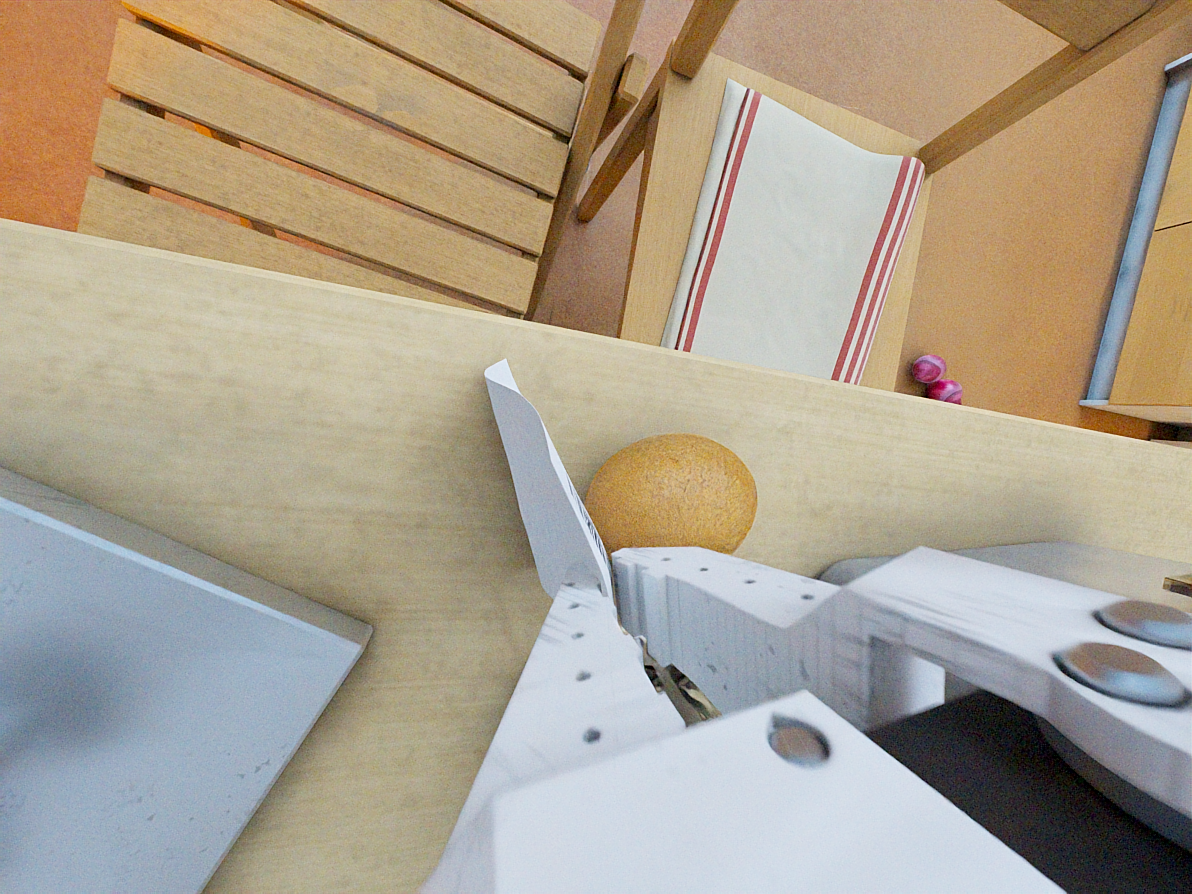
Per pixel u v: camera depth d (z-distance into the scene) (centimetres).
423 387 15.3
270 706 13.7
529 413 10.7
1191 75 122.7
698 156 46.0
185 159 34.7
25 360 12.3
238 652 13.2
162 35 33.5
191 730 13.2
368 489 15.2
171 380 13.3
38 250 12.1
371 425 15.0
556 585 14.6
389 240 39.3
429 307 15.1
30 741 12.1
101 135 33.1
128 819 13.0
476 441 16.0
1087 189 124.0
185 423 13.5
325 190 37.5
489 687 17.4
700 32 39.7
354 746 16.3
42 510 11.7
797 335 51.7
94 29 64.1
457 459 15.9
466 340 15.5
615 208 88.3
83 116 65.1
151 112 35.1
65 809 12.6
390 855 17.2
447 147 39.6
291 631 13.5
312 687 13.9
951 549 23.7
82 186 66.1
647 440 14.9
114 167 33.6
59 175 65.2
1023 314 123.8
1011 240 118.8
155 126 33.9
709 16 38.3
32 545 11.5
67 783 12.5
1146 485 27.8
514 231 42.1
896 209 50.0
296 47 35.6
